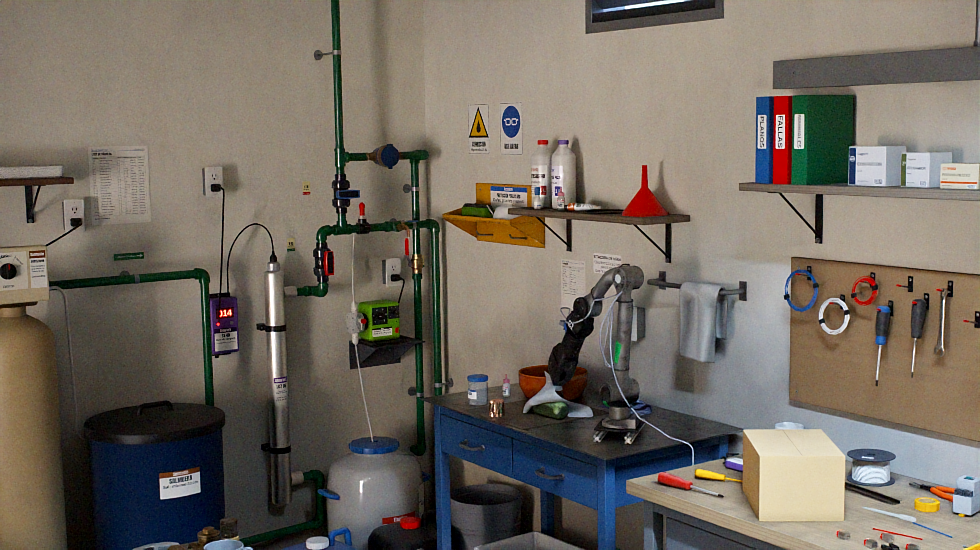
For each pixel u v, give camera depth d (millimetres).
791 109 3286
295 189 4863
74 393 4278
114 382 4518
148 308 4567
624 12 4122
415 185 5077
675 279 3997
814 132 3250
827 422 3525
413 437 5279
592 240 4330
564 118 4405
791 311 3579
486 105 4793
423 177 5194
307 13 4827
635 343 4185
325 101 4904
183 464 4184
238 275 4758
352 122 4981
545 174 4348
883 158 3110
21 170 4084
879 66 3185
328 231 4762
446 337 5176
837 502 2934
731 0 3699
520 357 4746
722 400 3865
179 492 4184
